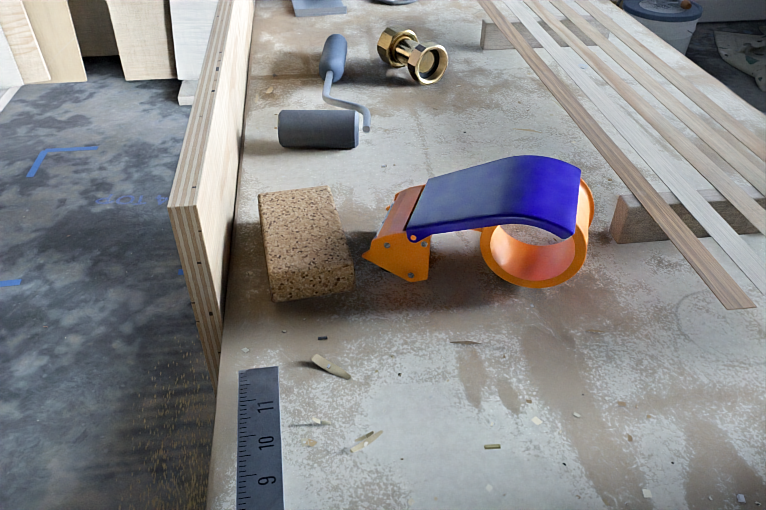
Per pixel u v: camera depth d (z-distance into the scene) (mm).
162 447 1305
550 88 668
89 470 1263
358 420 379
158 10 2548
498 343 429
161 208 1995
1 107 2537
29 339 1545
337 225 487
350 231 530
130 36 2589
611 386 400
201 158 427
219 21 648
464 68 809
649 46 875
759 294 470
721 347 427
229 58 613
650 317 450
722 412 385
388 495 340
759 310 456
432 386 399
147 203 2017
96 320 1598
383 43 788
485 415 382
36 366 1477
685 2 2423
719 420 380
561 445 366
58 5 2511
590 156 632
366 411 384
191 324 1589
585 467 355
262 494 328
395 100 733
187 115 2513
